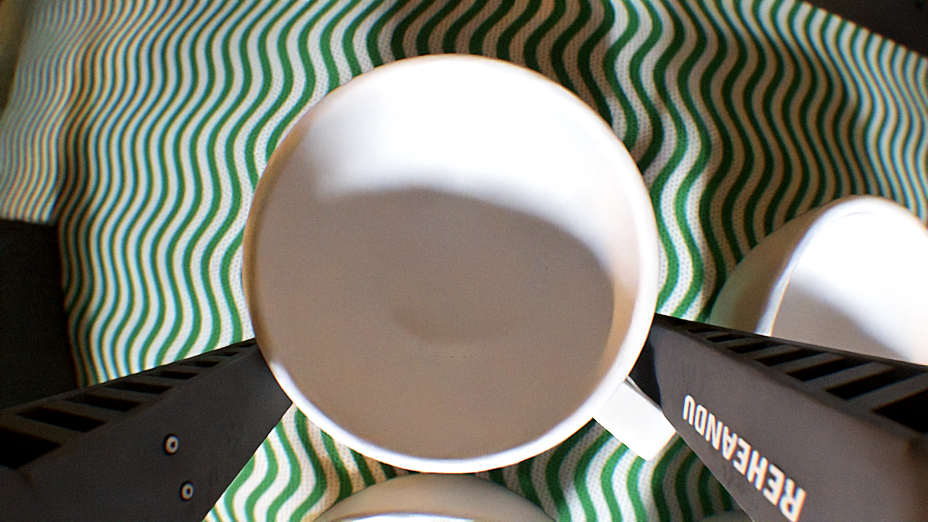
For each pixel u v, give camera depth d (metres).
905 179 0.130
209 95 0.159
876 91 0.135
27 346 0.127
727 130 0.141
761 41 0.142
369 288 0.133
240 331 0.148
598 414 0.086
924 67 0.133
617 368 0.081
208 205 0.154
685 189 0.140
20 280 0.131
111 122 0.164
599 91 0.146
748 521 0.095
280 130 0.154
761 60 0.142
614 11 0.148
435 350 0.130
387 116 0.106
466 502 0.086
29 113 0.173
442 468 0.081
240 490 0.142
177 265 0.153
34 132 0.171
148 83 0.164
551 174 0.115
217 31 0.163
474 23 0.152
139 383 0.060
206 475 0.059
